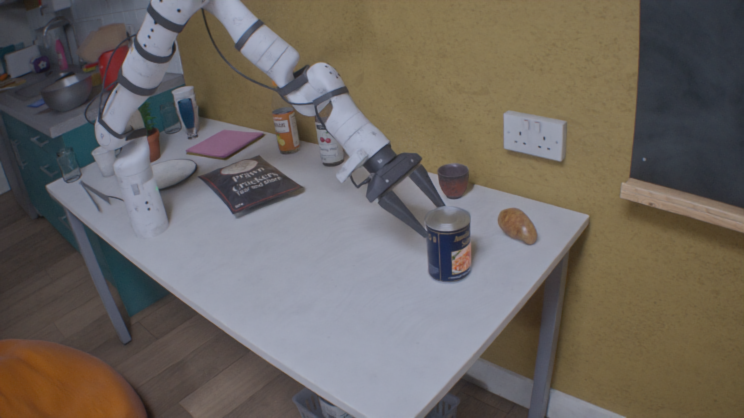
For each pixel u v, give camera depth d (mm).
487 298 938
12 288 2442
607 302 1224
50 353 1507
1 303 2322
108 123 1087
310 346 878
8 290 2427
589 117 1063
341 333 900
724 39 780
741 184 867
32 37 3551
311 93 971
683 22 823
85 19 2614
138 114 1159
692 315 1066
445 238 941
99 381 1533
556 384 1457
